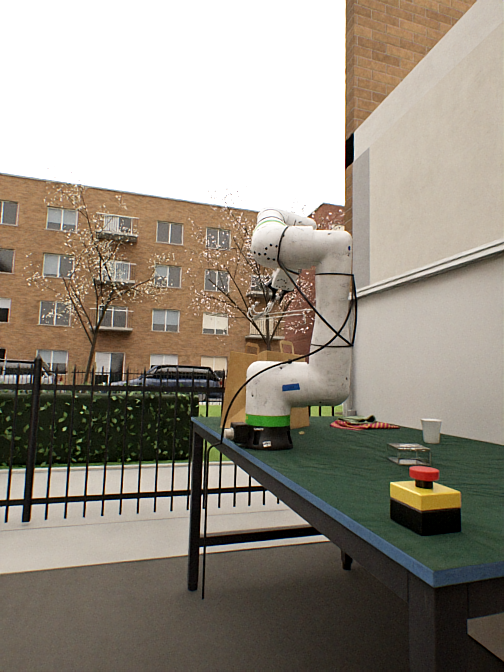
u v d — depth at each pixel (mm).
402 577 506
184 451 4702
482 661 1470
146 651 1477
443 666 450
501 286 1399
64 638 1538
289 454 1098
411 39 2888
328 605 1807
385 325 2012
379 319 2062
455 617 460
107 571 2065
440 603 455
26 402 4275
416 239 2025
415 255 2026
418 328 1784
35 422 2684
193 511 1932
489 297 1443
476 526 586
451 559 475
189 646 1511
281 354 1639
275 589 1932
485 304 1458
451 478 873
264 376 1182
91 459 4410
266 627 1637
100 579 1983
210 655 1465
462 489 786
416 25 2912
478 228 1662
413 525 559
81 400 4431
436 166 1916
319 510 721
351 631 1625
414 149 2077
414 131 2084
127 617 1680
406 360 1849
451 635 456
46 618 1659
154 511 2865
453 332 1593
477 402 1468
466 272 1548
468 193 1722
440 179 1886
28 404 4225
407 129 2140
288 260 1167
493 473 932
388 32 2833
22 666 1387
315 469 926
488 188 1625
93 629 1596
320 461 1016
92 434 4434
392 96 2285
